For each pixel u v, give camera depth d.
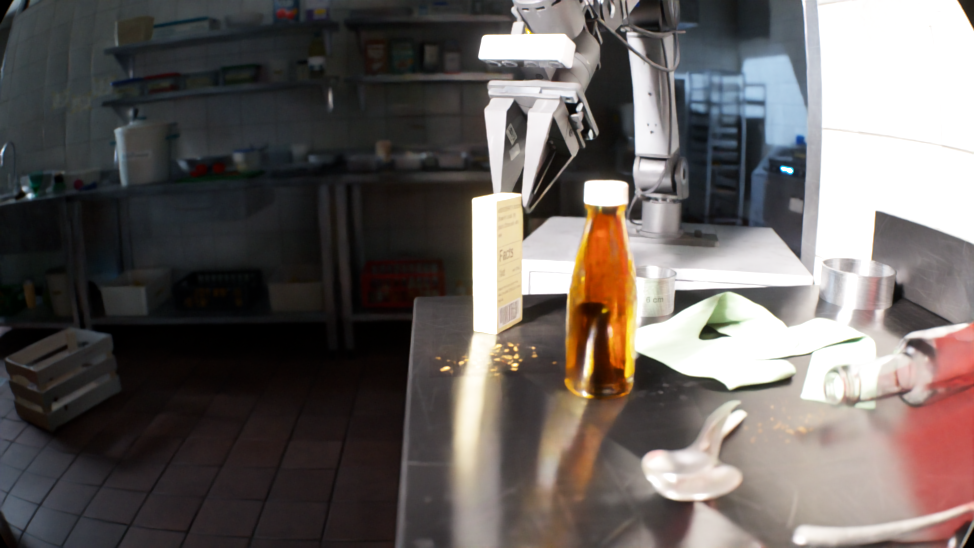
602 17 0.691
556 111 0.604
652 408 0.455
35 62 3.172
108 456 2.059
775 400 0.457
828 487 0.333
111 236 3.507
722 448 0.393
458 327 0.639
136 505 1.782
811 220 0.973
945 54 0.568
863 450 0.369
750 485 0.347
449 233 3.672
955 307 0.595
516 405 0.466
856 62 0.797
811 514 0.310
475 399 0.477
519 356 0.562
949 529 0.253
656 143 0.983
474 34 3.421
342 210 2.930
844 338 0.552
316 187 3.552
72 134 3.331
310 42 3.358
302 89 3.417
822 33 0.875
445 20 3.110
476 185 3.620
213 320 3.001
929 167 0.657
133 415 2.410
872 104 0.772
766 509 0.321
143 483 1.917
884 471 0.339
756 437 0.403
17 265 3.478
